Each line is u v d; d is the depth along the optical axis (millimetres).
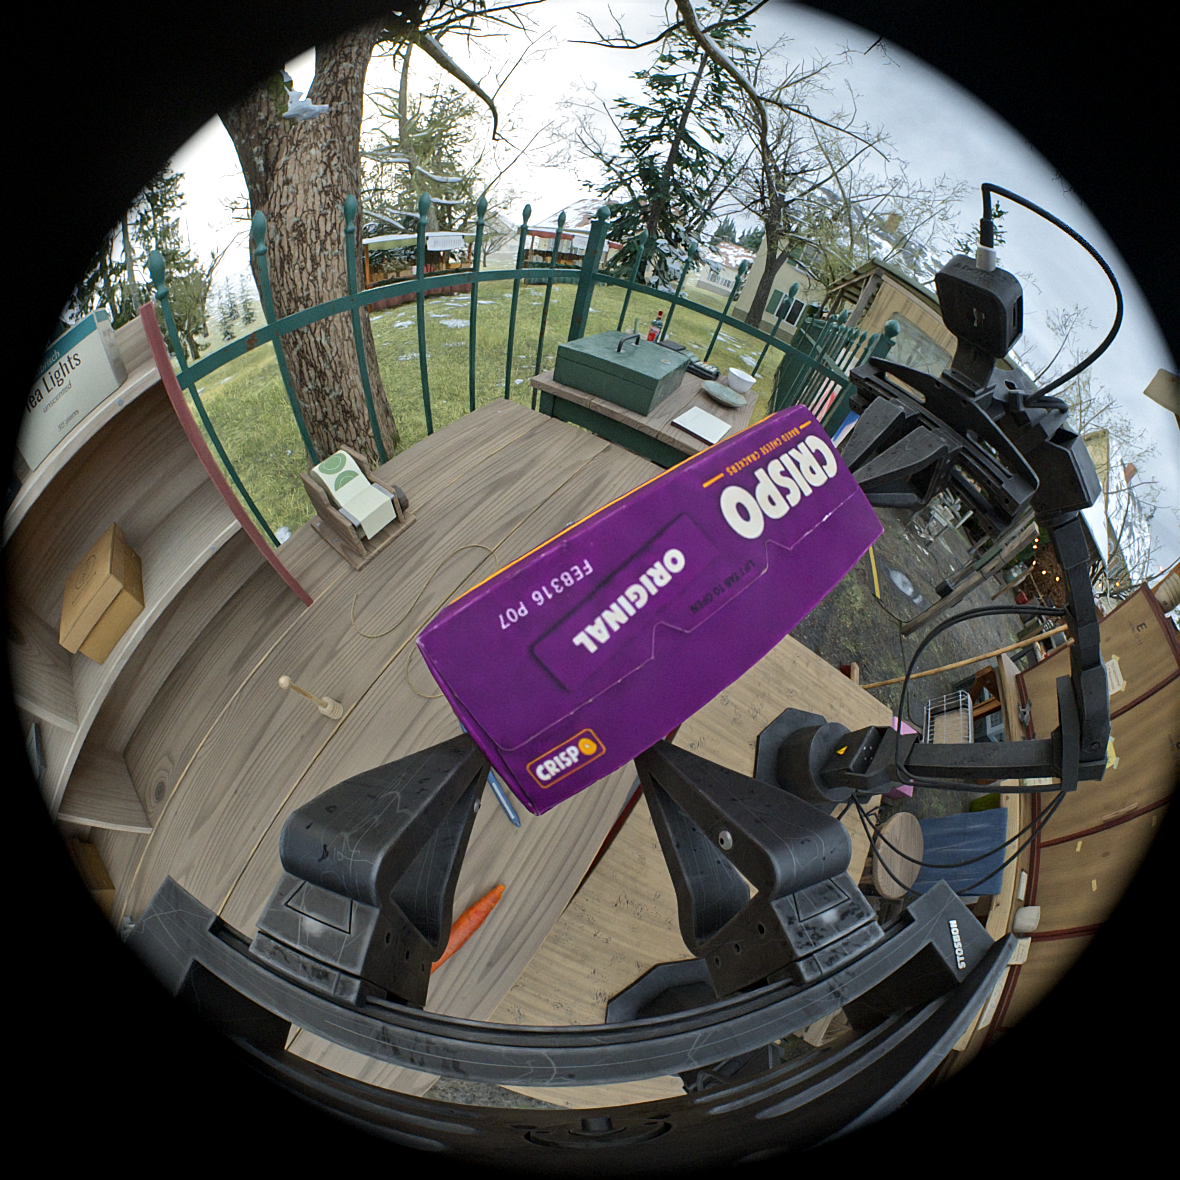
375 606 362
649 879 313
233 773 185
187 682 205
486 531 469
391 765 58
